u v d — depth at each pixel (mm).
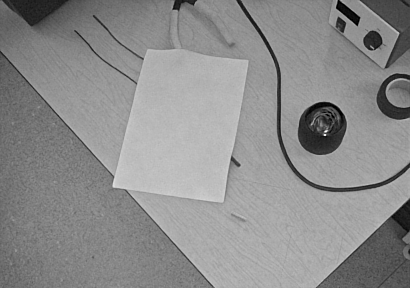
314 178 613
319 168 617
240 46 671
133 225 1550
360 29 623
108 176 1600
